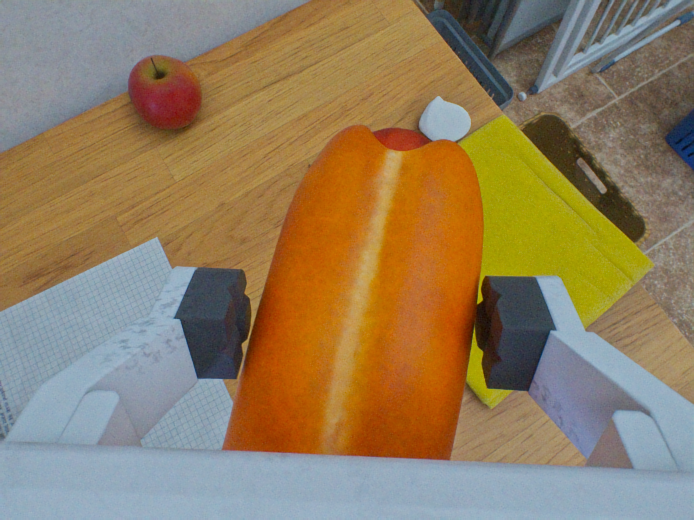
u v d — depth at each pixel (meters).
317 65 0.488
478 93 0.480
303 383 0.094
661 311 0.421
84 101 0.481
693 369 0.407
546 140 1.237
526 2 1.228
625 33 1.486
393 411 0.091
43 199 0.445
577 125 1.457
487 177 0.446
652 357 0.410
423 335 0.094
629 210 1.116
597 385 0.081
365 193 0.101
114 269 0.427
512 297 0.095
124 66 0.472
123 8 0.419
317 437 0.093
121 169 0.454
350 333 0.095
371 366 0.093
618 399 0.078
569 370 0.086
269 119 0.470
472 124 0.471
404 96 0.479
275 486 0.058
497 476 0.059
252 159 0.458
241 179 0.453
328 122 0.470
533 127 1.199
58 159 0.457
